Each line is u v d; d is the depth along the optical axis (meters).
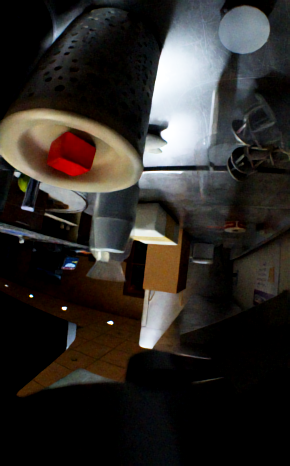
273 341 0.059
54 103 0.071
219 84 0.171
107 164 0.148
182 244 0.982
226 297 1.288
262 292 0.585
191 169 0.391
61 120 0.075
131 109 0.097
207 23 0.104
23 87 0.078
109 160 0.145
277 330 0.059
